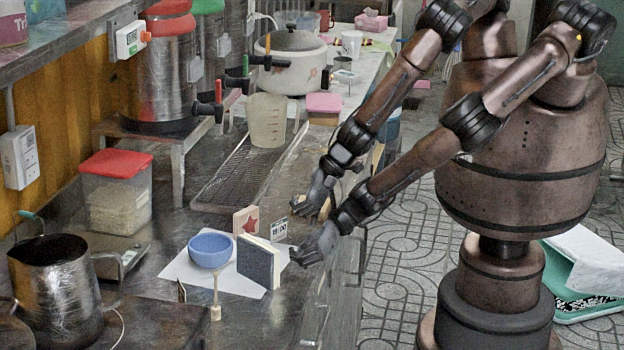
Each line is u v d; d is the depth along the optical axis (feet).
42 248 4.806
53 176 6.523
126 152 6.503
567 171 6.054
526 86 5.281
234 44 7.899
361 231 8.511
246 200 7.007
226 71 7.955
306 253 5.624
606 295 10.449
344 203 5.806
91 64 6.965
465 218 6.388
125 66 6.488
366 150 5.876
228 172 7.374
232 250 5.993
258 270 5.782
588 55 5.521
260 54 9.762
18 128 5.825
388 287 11.077
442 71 20.035
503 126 5.361
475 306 6.917
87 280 4.619
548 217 6.217
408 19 19.730
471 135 5.241
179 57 6.483
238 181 7.208
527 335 6.797
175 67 6.490
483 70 6.226
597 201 13.716
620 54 19.086
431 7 5.561
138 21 5.464
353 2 14.699
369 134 5.808
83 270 4.581
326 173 5.876
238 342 5.215
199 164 7.692
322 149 8.116
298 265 6.096
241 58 8.030
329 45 12.140
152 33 6.306
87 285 4.622
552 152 5.952
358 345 9.879
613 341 10.130
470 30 6.463
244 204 6.937
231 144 8.157
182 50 6.484
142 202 6.427
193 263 6.066
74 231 6.327
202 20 7.042
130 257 6.001
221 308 5.553
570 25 5.483
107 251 4.693
